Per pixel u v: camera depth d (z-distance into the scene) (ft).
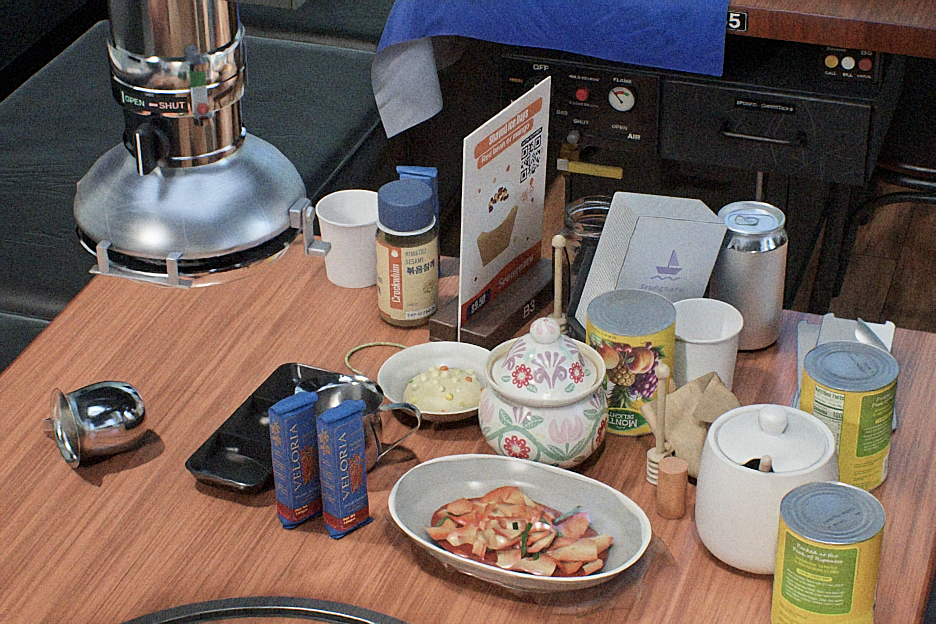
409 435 5.584
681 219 5.920
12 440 5.822
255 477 5.626
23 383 6.072
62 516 5.517
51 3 10.233
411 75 9.058
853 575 4.899
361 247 6.436
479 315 6.223
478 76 11.594
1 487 5.631
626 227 5.908
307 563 5.335
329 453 5.288
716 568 5.301
